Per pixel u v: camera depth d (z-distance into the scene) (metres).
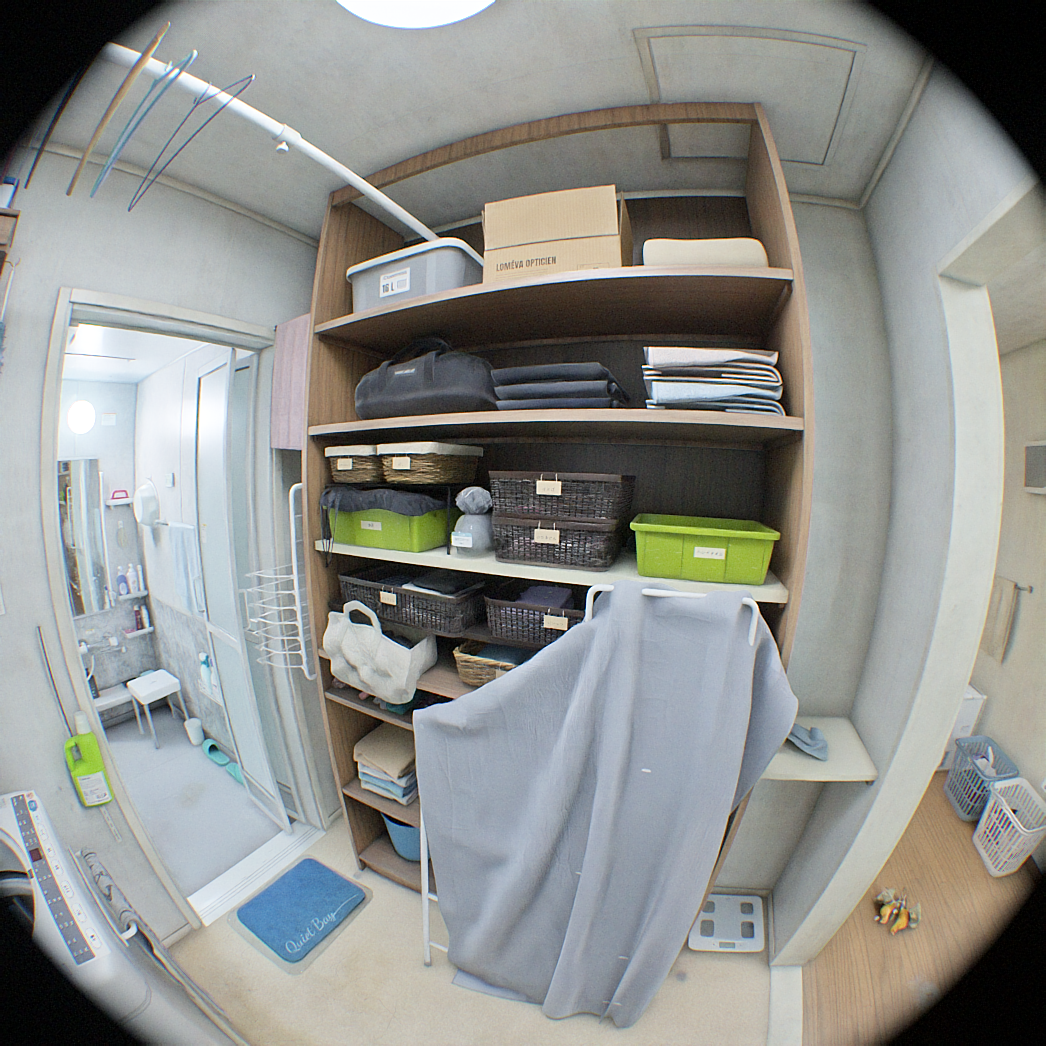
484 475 1.320
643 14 0.373
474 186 1.043
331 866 1.292
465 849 0.870
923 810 1.185
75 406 1.467
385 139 0.786
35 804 0.344
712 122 0.605
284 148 0.502
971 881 0.638
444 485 1.012
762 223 0.769
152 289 0.774
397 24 0.385
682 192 0.968
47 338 0.527
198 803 1.428
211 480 1.286
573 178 0.989
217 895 0.969
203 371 1.272
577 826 0.774
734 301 0.768
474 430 1.061
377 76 0.553
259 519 1.325
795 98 0.478
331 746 1.214
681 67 0.497
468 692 0.984
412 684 1.021
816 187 0.769
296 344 1.120
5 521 0.492
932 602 0.626
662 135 0.740
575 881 0.766
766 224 0.732
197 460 1.349
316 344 1.067
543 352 1.203
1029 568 1.097
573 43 0.479
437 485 1.019
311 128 0.685
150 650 2.107
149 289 0.765
